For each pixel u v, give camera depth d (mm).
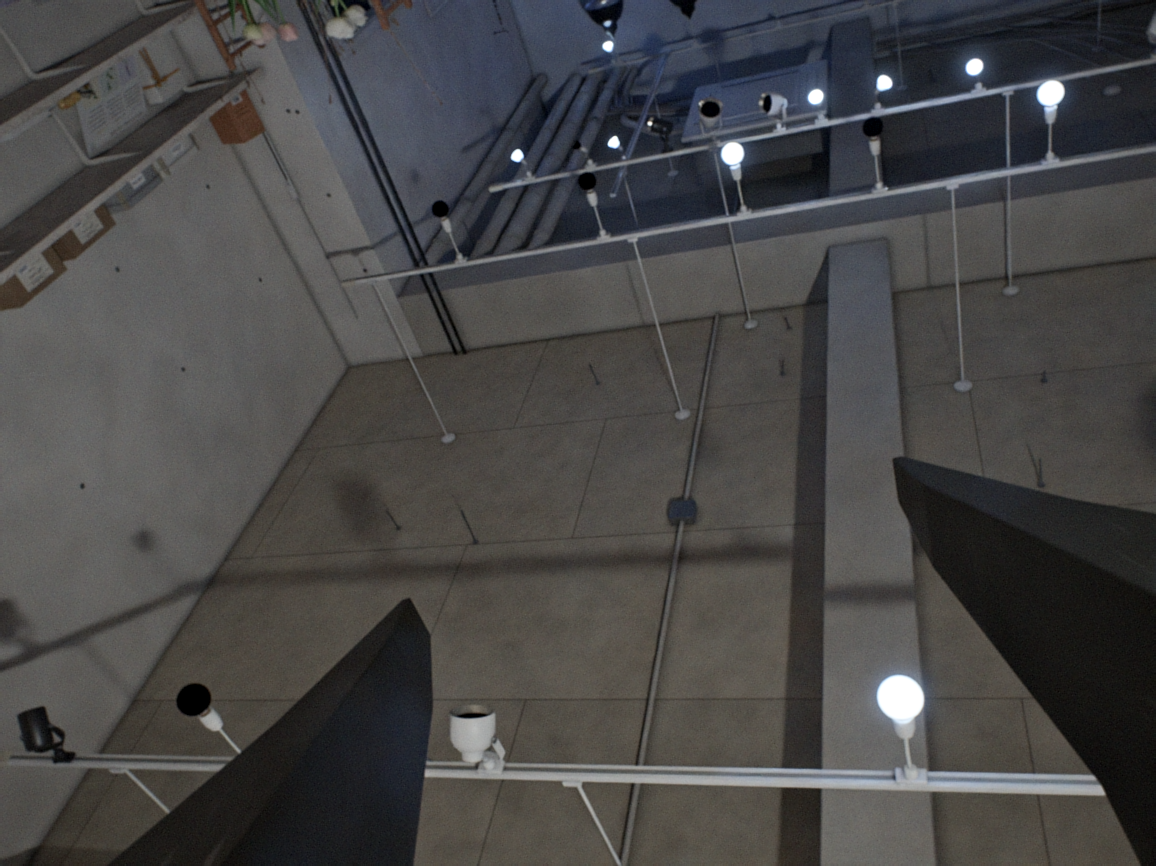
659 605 3990
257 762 126
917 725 2860
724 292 5488
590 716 3653
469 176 7196
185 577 4837
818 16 7914
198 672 4474
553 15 8323
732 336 5398
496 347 6057
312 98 5291
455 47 7166
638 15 8186
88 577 4279
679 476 4592
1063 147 5998
